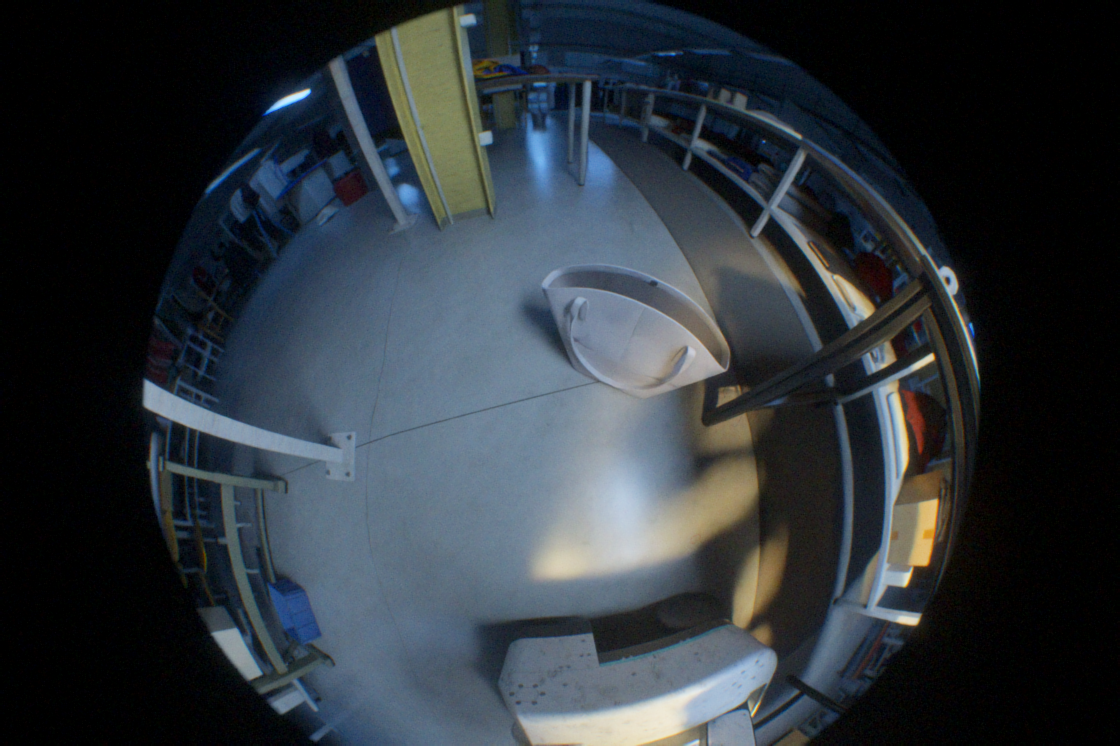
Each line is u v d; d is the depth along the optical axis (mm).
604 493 610
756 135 912
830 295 941
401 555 542
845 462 598
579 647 352
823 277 584
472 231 920
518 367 708
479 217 960
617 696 185
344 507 571
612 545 569
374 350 736
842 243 695
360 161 937
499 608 510
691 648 262
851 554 441
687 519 583
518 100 1325
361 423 657
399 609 480
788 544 523
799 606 419
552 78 359
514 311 767
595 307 447
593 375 678
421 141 442
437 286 813
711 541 560
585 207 977
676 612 430
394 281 840
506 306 773
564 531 581
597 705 170
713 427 658
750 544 546
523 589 531
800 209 646
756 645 190
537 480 619
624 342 497
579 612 510
